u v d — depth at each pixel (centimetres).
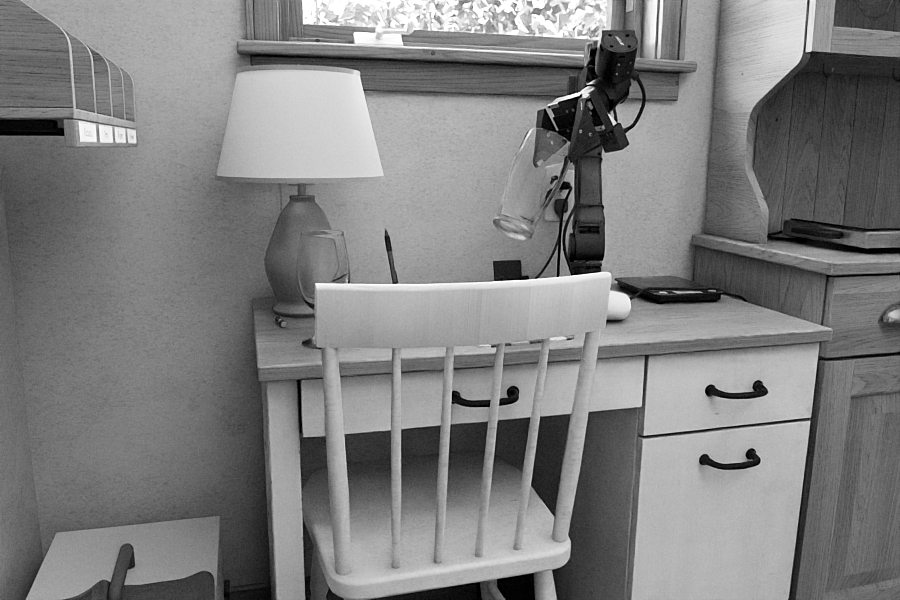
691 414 126.4
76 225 140.9
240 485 159.4
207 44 141.0
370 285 92.9
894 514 150.6
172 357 150.5
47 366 144.4
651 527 128.8
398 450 100.8
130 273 145.2
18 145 135.6
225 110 144.1
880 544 151.2
